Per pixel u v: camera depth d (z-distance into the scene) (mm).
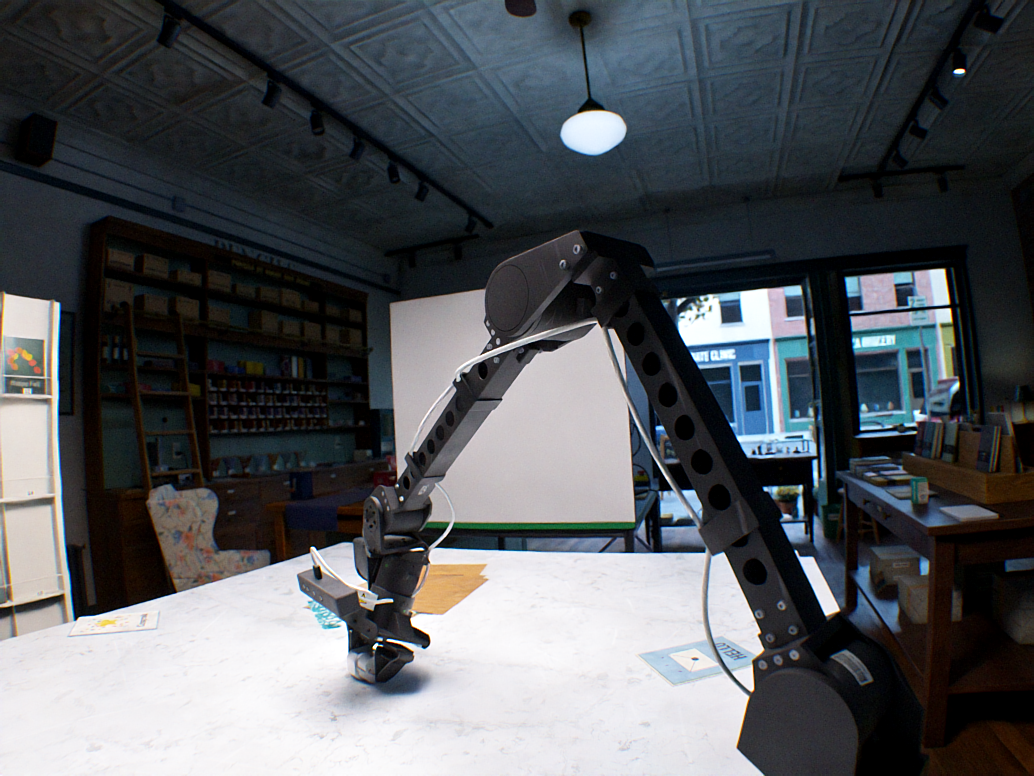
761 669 318
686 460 389
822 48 2915
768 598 336
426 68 3119
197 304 3931
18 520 1106
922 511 1768
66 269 3111
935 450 2369
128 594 2941
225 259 4158
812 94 3451
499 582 1187
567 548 5226
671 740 527
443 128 3864
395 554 747
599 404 2016
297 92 3152
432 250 6735
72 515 3031
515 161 4469
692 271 5792
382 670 681
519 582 1178
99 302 3140
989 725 1536
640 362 422
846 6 2512
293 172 4327
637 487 2854
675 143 4249
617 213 5792
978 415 4705
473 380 613
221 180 4268
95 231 3219
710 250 5733
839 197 5221
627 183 5023
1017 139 3793
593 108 2615
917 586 2144
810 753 279
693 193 5313
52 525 1189
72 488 3056
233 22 2482
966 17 2410
